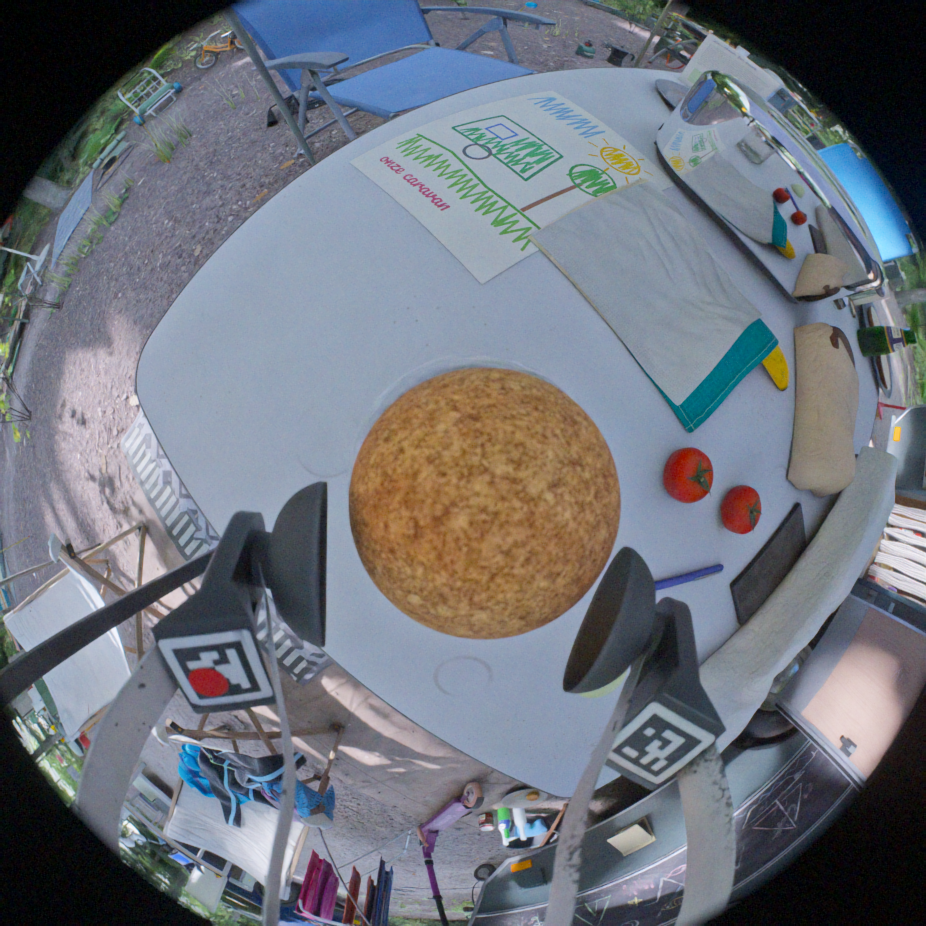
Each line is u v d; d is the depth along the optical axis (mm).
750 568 275
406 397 75
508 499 57
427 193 245
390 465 65
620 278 253
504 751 298
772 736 575
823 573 215
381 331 258
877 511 167
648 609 63
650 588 66
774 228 170
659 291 253
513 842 1043
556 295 257
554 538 58
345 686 1020
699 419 256
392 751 1058
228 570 52
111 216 771
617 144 236
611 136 235
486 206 247
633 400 266
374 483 66
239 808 593
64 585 562
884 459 178
